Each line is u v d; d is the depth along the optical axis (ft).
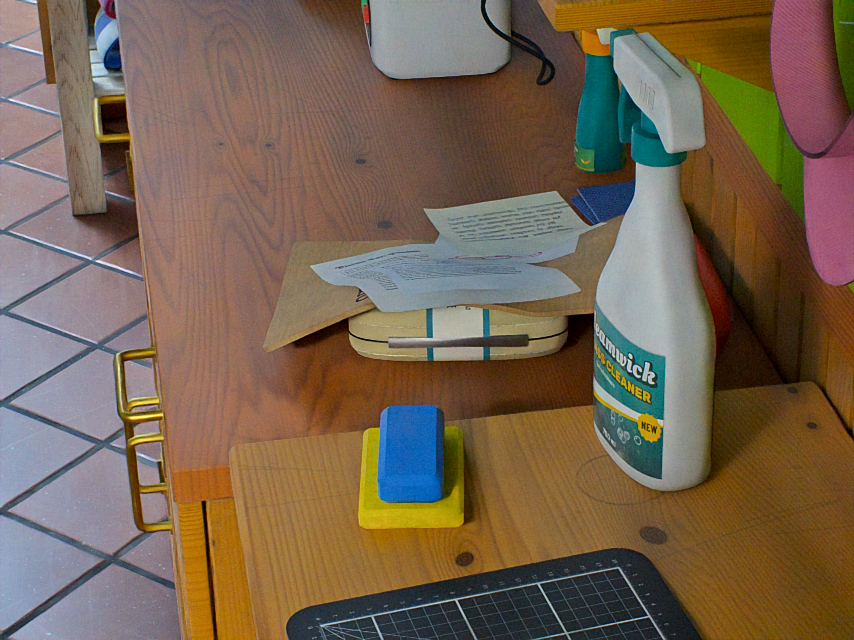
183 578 5.092
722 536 4.328
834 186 4.086
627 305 4.355
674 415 4.360
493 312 5.138
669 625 4.065
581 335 5.309
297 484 4.531
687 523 4.370
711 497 4.449
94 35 12.805
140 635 8.960
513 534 4.353
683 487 4.452
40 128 13.446
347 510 4.443
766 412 4.729
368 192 6.035
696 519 4.382
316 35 7.060
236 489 4.538
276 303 5.491
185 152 6.298
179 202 6.012
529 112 6.481
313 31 7.091
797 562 4.245
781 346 5.122
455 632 4.063
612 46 4.324
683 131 4.117
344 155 6.251
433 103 6.557
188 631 5.225
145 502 9.813
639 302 4.322
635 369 4.363
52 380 10.778
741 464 4.553
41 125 13.485
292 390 5.119
